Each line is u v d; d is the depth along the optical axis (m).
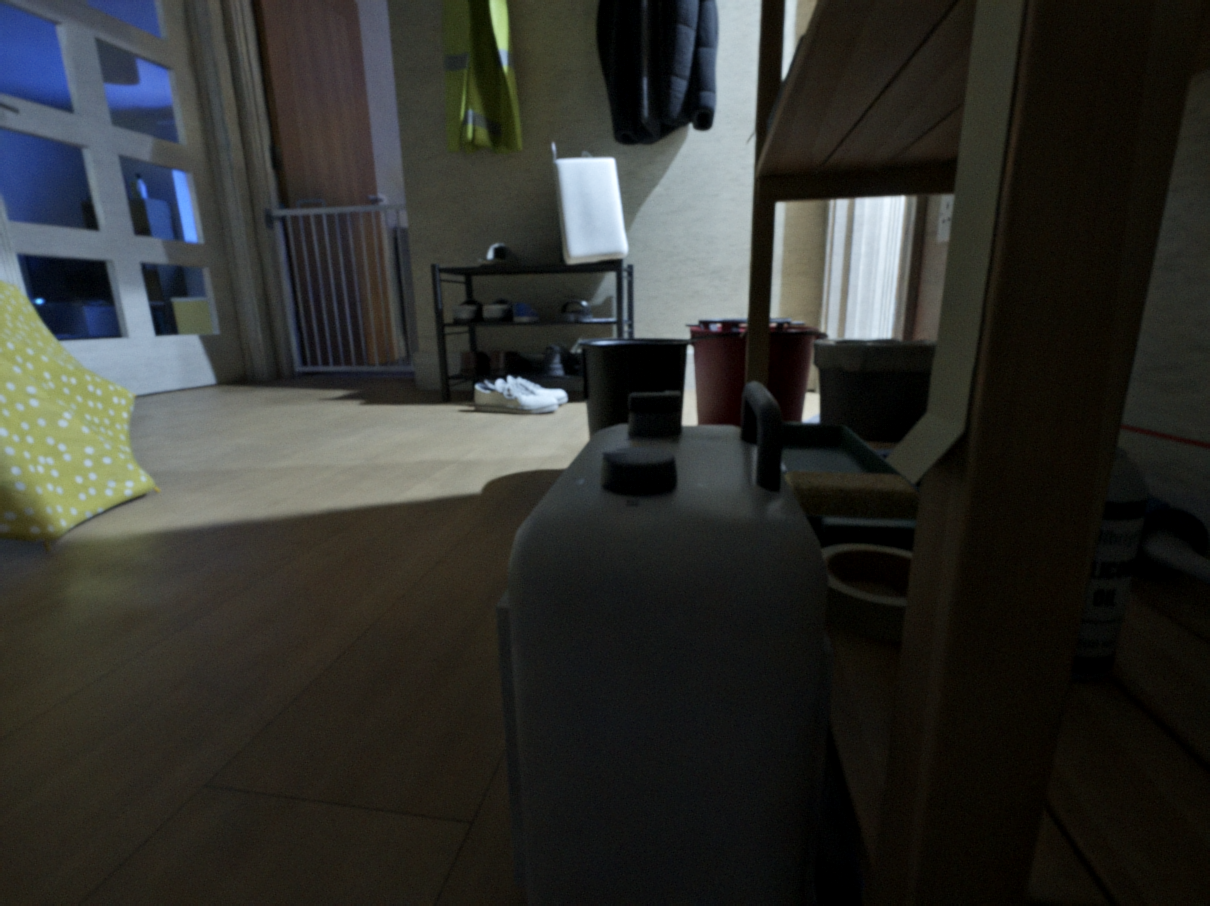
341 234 3.117
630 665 0.215
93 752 0.417
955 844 0.168
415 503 0.947
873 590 0.426
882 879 0.200
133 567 0.724
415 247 2.216
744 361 1.075
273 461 1.235
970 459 0.143
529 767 0.240
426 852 0.335
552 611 0.215
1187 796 0.245
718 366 1.118
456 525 0.847
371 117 3.585
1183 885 0.208
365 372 3.060
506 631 0.247
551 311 2.188
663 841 0.232
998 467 0.141
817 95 0.501
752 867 0.229
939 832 0.168
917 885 0.173
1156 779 0.254
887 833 0.196
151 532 0.841
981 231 0.138
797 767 0.221
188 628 0.580
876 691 0.315
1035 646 0.150
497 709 0.454
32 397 0.865
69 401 0.952
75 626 0.588
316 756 0.409
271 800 0.373
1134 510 0.295
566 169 1.683
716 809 0.225
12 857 0.337
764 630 0.204
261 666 0.515
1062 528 0.142
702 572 0.206
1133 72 0.118
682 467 0.282
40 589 0.669
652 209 2.041
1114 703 0.302
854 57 0.426
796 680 0.211
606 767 0.228
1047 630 0.149
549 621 0.217
